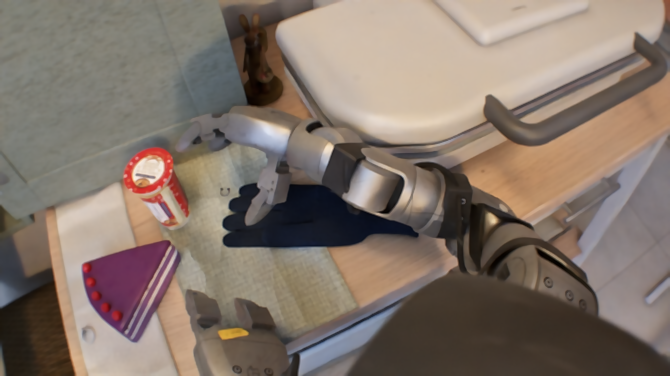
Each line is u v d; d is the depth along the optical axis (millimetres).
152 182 599
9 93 527
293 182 719
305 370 1084
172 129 684
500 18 599
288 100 806
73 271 662
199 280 644
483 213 482
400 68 593
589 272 1480
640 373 109
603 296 1429
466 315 135
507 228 439
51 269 1126
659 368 113
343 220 668
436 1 649
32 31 478
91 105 599
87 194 734
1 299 1102
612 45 608
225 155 753
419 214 494
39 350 897
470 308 137
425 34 625
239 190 707
